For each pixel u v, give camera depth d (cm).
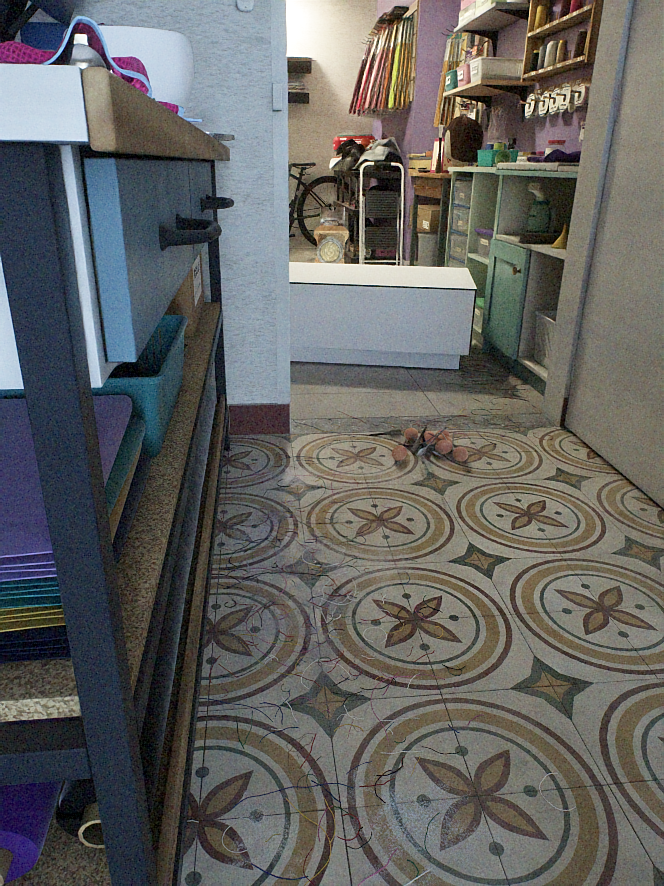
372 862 85.8
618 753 102.4
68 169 35.5
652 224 175.6
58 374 36.5
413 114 502.4
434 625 130.2
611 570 149.0
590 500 180.5
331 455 205.5
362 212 535.6
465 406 249.3
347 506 175.0
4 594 50.1
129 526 69.6
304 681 115.6
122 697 46.0
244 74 178.1
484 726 106.9
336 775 98.1
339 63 648.5
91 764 47.9
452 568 148.7
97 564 41.4
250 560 150.5
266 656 121.3
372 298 281.7
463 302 277.5
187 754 84.2
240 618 131.3
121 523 68.2
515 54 383.1
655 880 84.2
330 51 643.6
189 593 112.3
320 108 662.3
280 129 184.1
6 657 52.4
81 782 67.2
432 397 258.4
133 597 60.6
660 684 116.3
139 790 50.8
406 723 107.3
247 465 197.1
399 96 503.2
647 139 176.7
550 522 168.8
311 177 686.7
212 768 98.7
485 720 108.1
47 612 52.4
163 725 79.1
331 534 161.6
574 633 128.7
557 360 230.0
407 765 99.7
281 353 209.3
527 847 88.0
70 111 29.0
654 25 172.2
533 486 187.6
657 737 105.4
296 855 86.5
